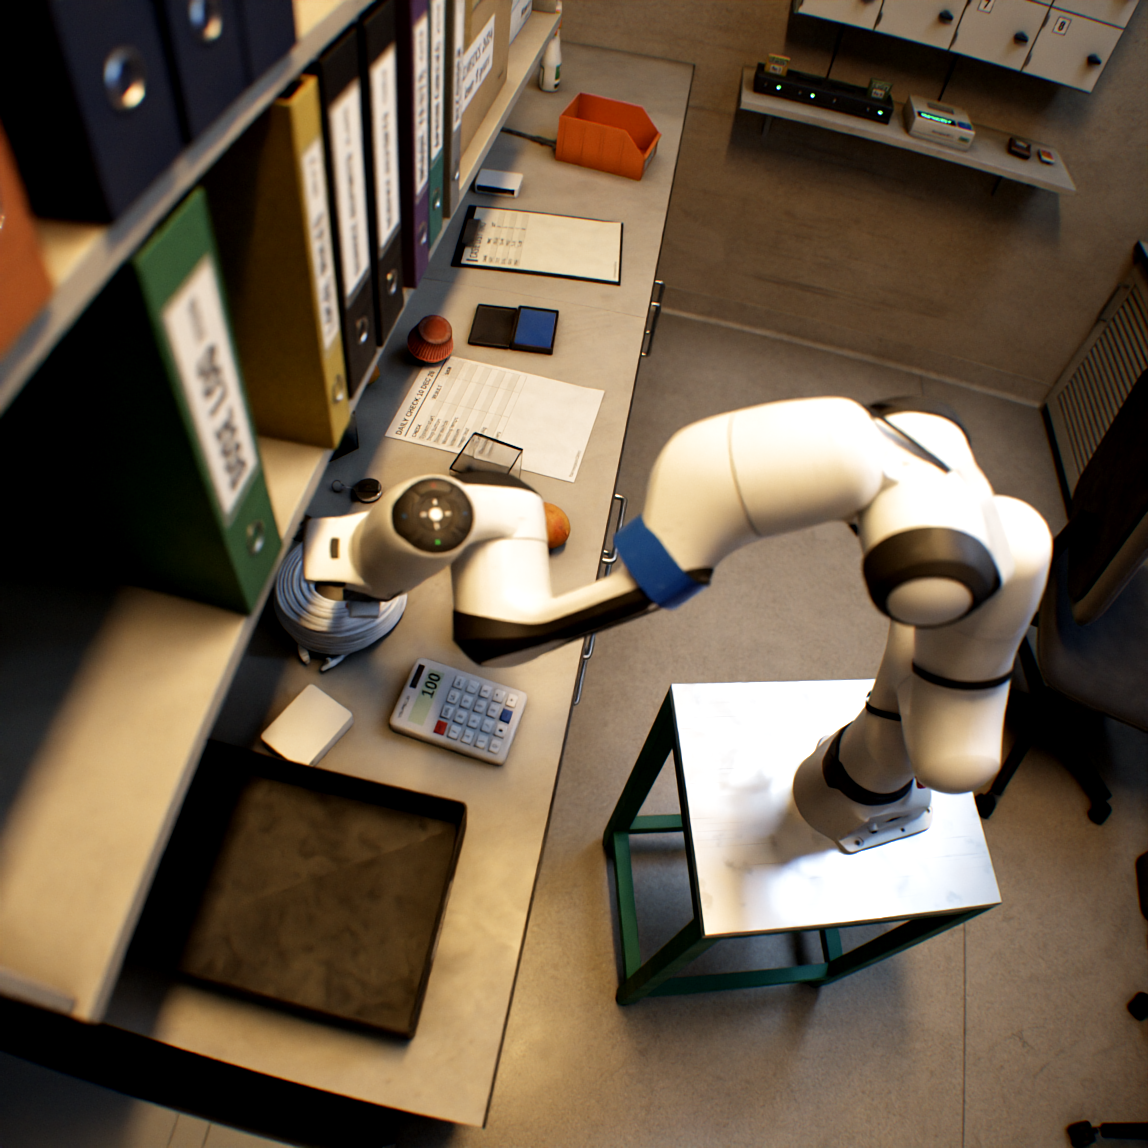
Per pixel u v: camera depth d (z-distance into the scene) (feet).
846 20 6.079
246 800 3.134
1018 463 8.932
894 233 8.249
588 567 3.884
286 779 3.190
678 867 6.159
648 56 7.254
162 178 1.231
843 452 2.049
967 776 2.783
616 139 5.636
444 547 2.398
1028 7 5.642
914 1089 5.352
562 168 5.853
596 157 5.800
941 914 3.804
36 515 1.923
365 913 2.951
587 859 6.139
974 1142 5.159
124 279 1.245
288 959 2.830
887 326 9.219
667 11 6.886
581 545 3.948
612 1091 5.252
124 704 1.913
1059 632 5.580
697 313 9.653
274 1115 4.373
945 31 5.957
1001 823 6.531
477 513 2.461
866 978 5.780
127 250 1.196
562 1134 5.075
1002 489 8.667
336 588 3.705
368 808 3.169
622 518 4.363
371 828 3.128
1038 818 6.577
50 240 1.103
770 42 6.932
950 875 3.797
